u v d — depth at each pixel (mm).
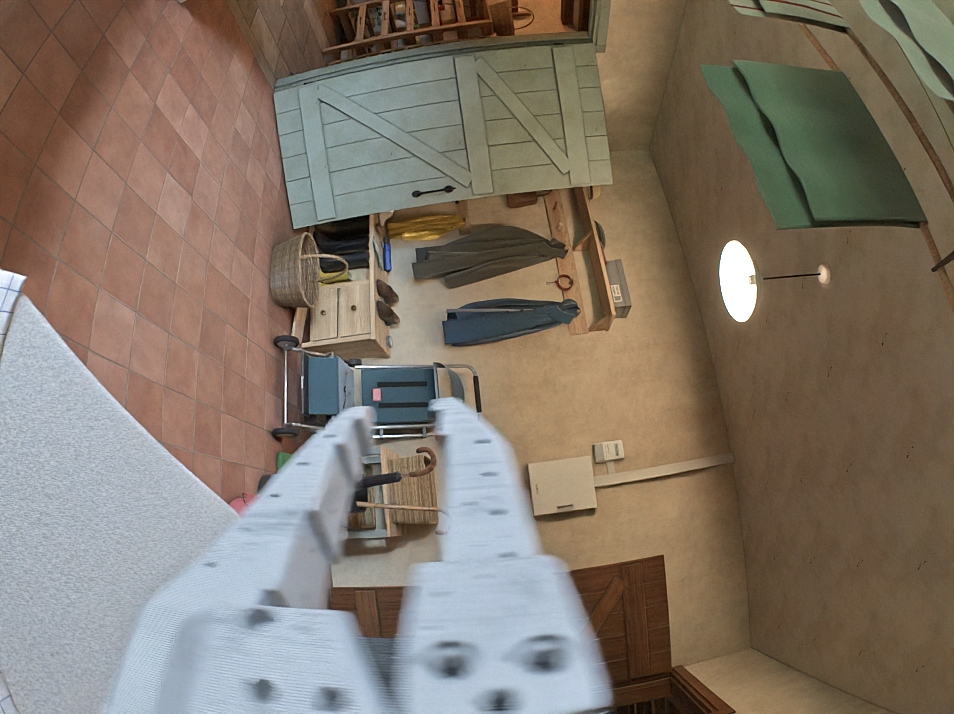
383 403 2777
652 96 3015
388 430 3071
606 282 2953
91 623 234
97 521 272
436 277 3334
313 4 3413
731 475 2781
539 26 4153
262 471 2212
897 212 826
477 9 4096
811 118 912
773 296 2131
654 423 2934
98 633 237
